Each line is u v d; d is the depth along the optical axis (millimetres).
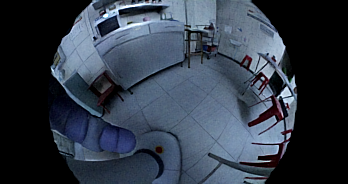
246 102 543
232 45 1173
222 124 475
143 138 274
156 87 871
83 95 311
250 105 497
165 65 924
